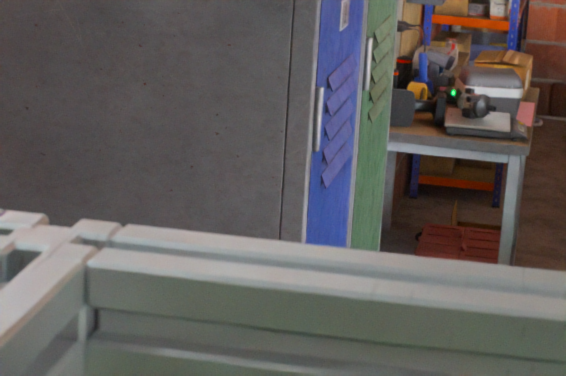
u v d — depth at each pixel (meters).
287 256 0.414
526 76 5.237
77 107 1.279
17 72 1.283
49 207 1.311
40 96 1.284
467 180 6.887
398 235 5.686
